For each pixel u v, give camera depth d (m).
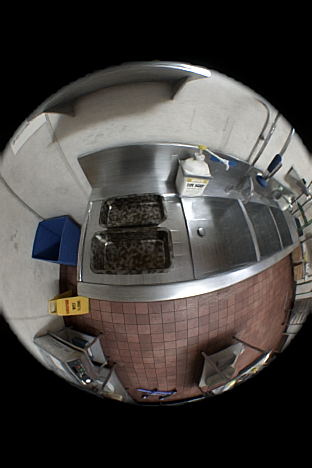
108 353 0.761
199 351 0.808
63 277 1.113
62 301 0.696
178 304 1.136
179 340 0.923
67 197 0.659
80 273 0.422
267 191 0.619
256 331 0.766
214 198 0.633
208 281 0.427
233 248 0.712
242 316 0.984
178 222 0.548
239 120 0.194
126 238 0.469
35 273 0.613
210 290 0.412
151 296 0.403
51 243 0.909
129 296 0.399
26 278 0.453
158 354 0.820
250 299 1.085
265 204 0.652
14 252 0.353
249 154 0.375
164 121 0.299
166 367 0.687
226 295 1.154
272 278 1.173
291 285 0.930
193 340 0.910
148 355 0.808
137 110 0.236
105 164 0.470
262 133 0.184
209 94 0.115
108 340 0.874
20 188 0.323
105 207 0.523
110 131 0.315
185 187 0.505
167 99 0.186
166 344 0.899
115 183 0.616
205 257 0.768
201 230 0.824
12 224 0.339
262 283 1.165
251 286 1.171
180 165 0.457
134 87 0.114
